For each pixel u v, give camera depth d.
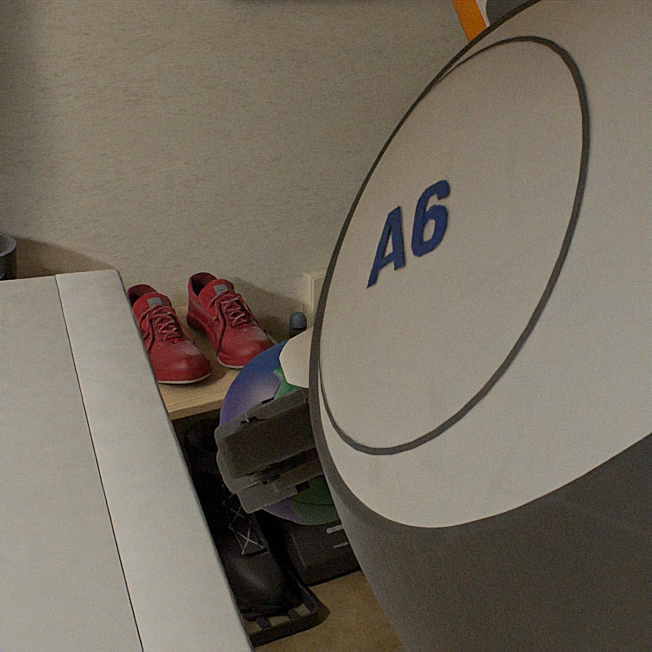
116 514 0.859
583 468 0.107
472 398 0.115
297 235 2.241
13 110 1.865
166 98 1.998
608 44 0.120
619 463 0.104
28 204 1.938
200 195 2.102
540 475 0.110
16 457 0.918
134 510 0.865
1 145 1.876
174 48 1.971
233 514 2.123
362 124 2.224
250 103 2.085
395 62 2.210
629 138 0.111
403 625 0.135
